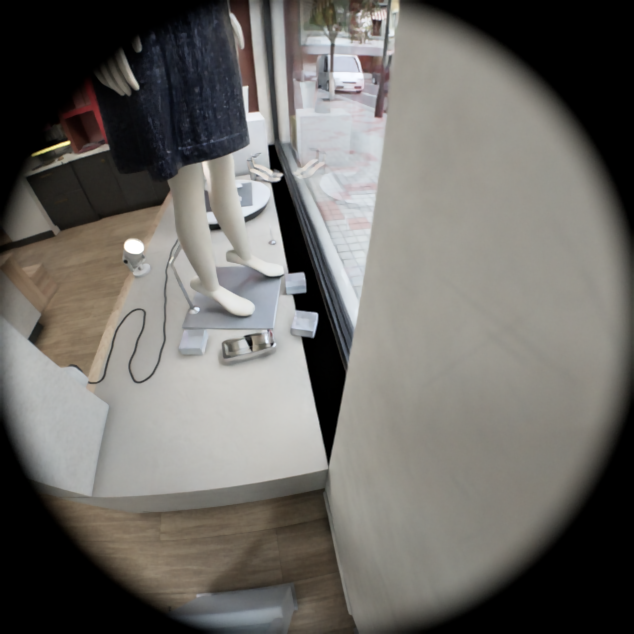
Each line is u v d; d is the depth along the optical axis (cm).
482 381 6.9
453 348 8.2
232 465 64.3
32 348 48.2
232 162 74.3
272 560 80.6
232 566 78.6
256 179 188.8
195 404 75.4
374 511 21.6
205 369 83.5
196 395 77.4
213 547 82.6
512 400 5.8
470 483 7.7
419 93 7.1
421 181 8.3
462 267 7.1
